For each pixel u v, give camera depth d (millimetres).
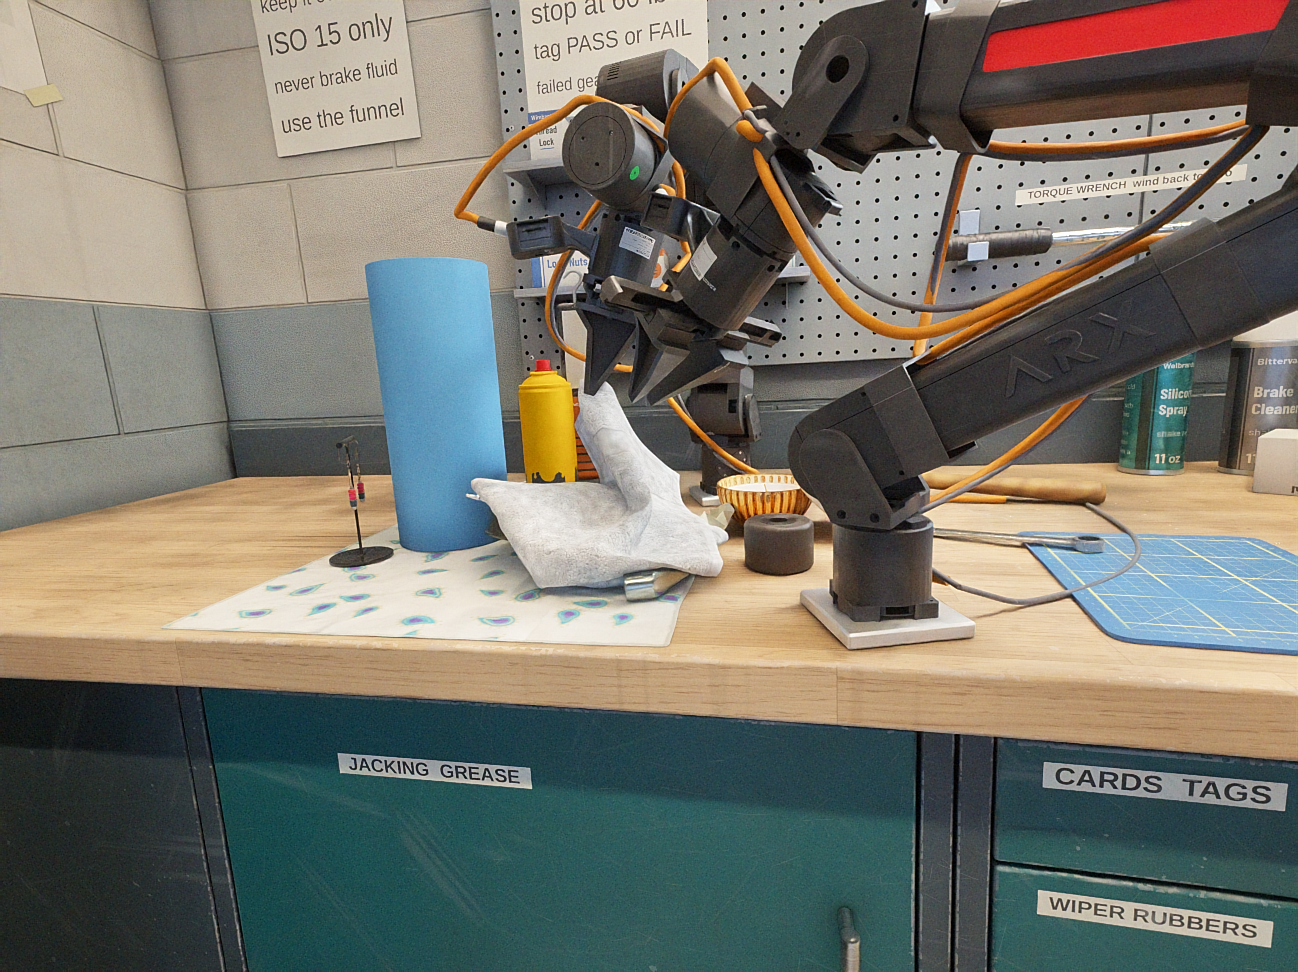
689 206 485
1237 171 837
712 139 424
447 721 497
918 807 439
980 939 441
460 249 1088
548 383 782
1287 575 480
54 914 625
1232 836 396
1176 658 374
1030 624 426
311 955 570
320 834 543
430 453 638
